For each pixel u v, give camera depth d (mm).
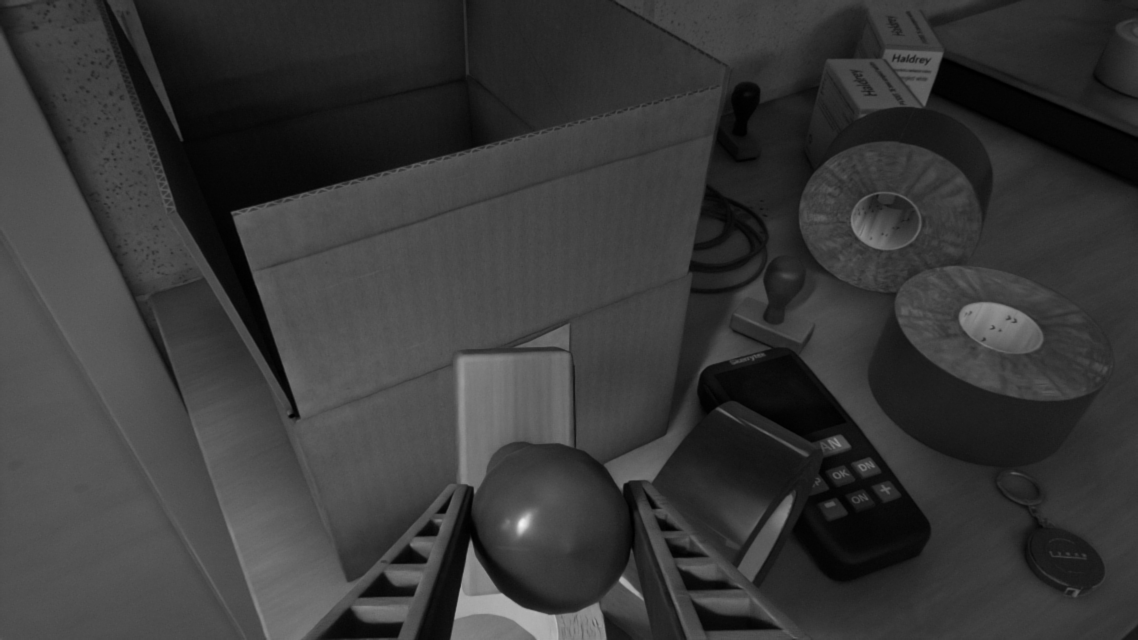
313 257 294
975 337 548
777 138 835
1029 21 932
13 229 542
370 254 306
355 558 428
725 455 345
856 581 442
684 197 380
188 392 552
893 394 525
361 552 427
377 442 378
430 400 380
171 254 631
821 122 762
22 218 541
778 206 735
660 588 104
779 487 332
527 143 311
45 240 558
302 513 476
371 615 99
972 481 495
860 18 915
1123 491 490
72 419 759
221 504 481
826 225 624
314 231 287
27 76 505
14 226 542
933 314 518
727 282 648
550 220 345
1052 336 502
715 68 356
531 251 351
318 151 586
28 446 751
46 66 507
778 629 91
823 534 436
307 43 530
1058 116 797
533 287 366
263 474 498
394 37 558
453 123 630
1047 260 672
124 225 597
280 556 453
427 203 305
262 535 464
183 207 286
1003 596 436
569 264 369
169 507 774
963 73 868
